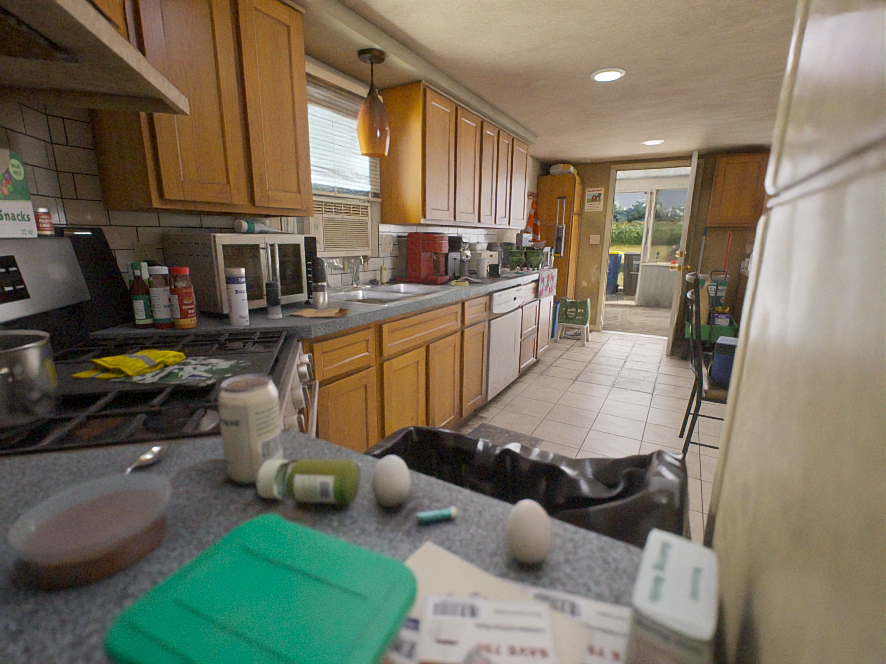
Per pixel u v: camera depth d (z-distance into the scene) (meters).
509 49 2.069
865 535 0.137
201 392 0.884
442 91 2.473
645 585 0.266
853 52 0.216
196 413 0.707
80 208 1.323
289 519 0.438
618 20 1.782
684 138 3.863
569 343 4.901
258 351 1.085
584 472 0.788
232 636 0.242
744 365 0.408
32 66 0.890
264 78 1.478
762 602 0.240
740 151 4.407
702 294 4.065
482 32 1.900
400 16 1.769
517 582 0.361
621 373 3.833
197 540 0.406
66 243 1.129
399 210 2.533
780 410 0.259
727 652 0.310
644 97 2.752
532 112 3.108
